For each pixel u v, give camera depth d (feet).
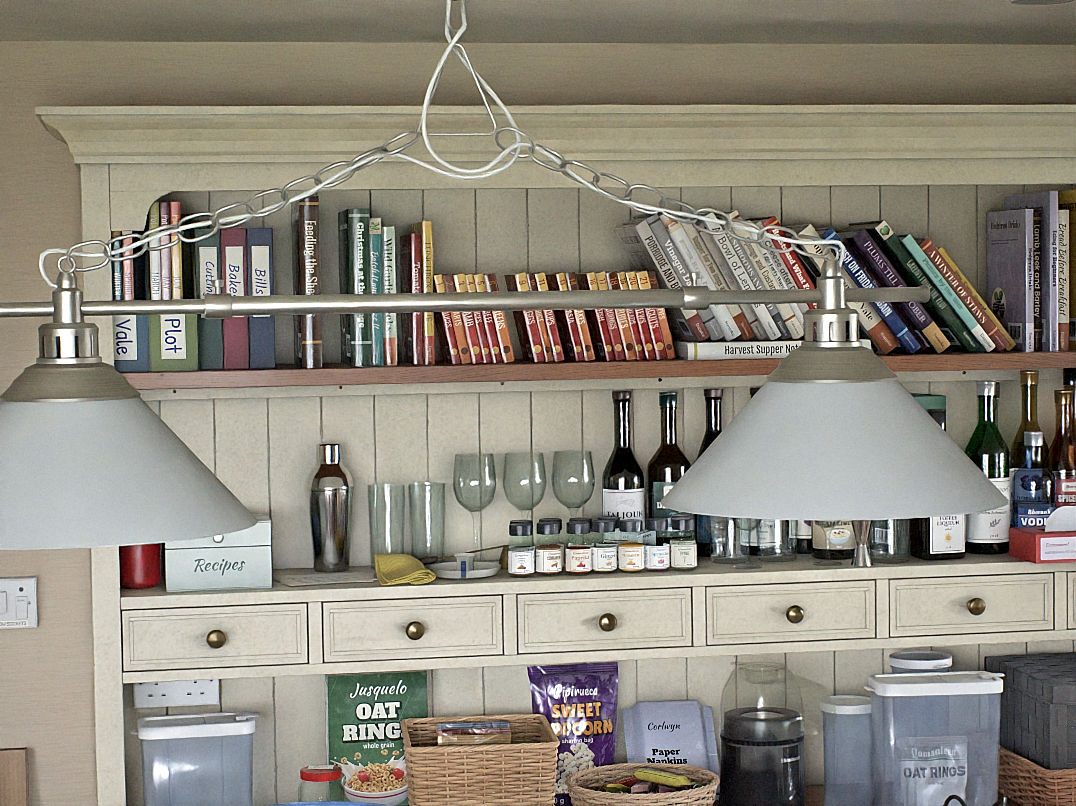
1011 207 13.176
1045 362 12.534
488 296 6.094
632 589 12.133
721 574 12.187
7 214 12.382
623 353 12.299
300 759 12.778
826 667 13.302
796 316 12.503
